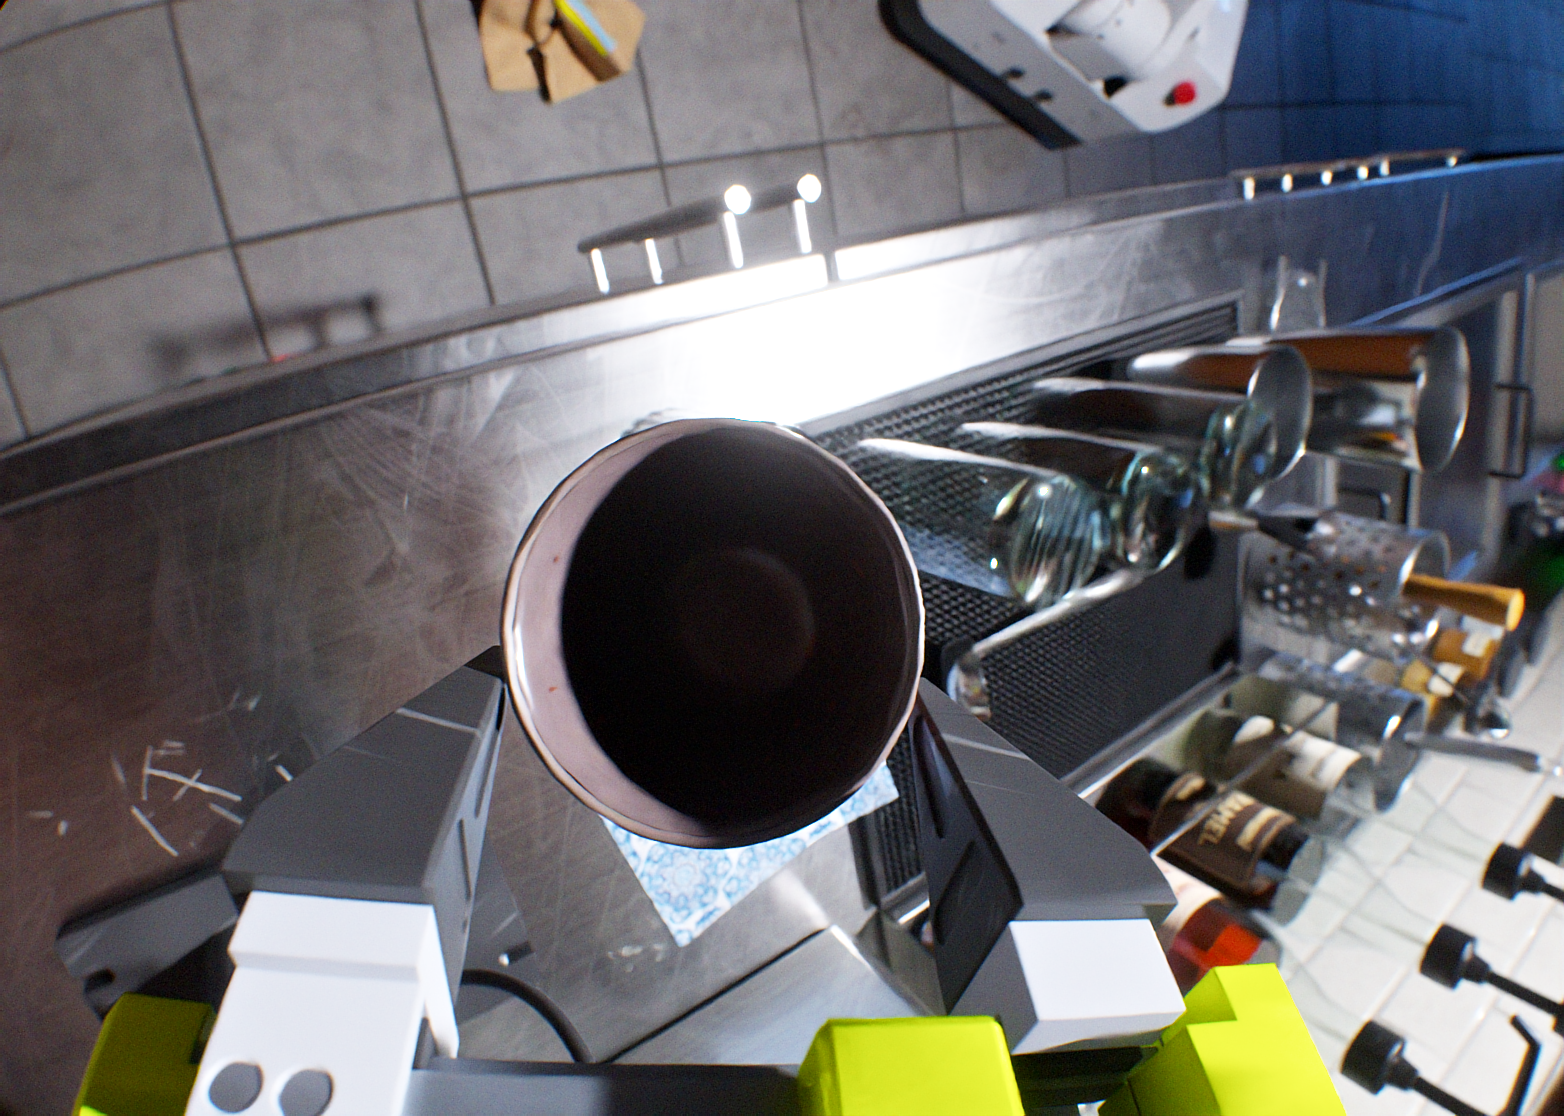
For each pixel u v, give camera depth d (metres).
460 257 1.129
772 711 0.198
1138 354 0.522
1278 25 2.000
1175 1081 0.105
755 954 0.497
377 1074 0.086
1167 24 1.243
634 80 1.199
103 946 0.296
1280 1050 0.104
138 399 0.957
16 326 0.864
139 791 0.303
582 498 0.151
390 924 0.097
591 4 1.121
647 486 0.168
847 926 0.534
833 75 1.368
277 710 0.327
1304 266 0.661
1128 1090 0.115
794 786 0.158
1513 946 0.694
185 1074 0.089
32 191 0.839
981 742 0.149
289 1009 0.090
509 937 0.394
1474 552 1.072
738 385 0.407
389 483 0.332
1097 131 1.501
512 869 0.399
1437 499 0.949
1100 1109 0.121
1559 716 0.962
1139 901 0.116
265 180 0.979
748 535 0.201
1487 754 0.608
